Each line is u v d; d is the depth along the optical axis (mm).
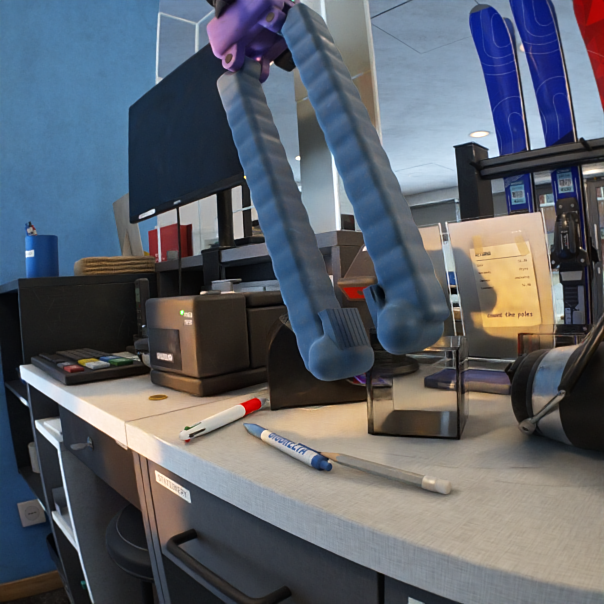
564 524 208
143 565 601
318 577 284
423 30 2520
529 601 170
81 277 1017
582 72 2947
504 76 1126
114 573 816
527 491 254
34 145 1303
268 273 1045
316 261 335
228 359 595
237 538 349
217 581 317
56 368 736
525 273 608
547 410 287
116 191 1515
